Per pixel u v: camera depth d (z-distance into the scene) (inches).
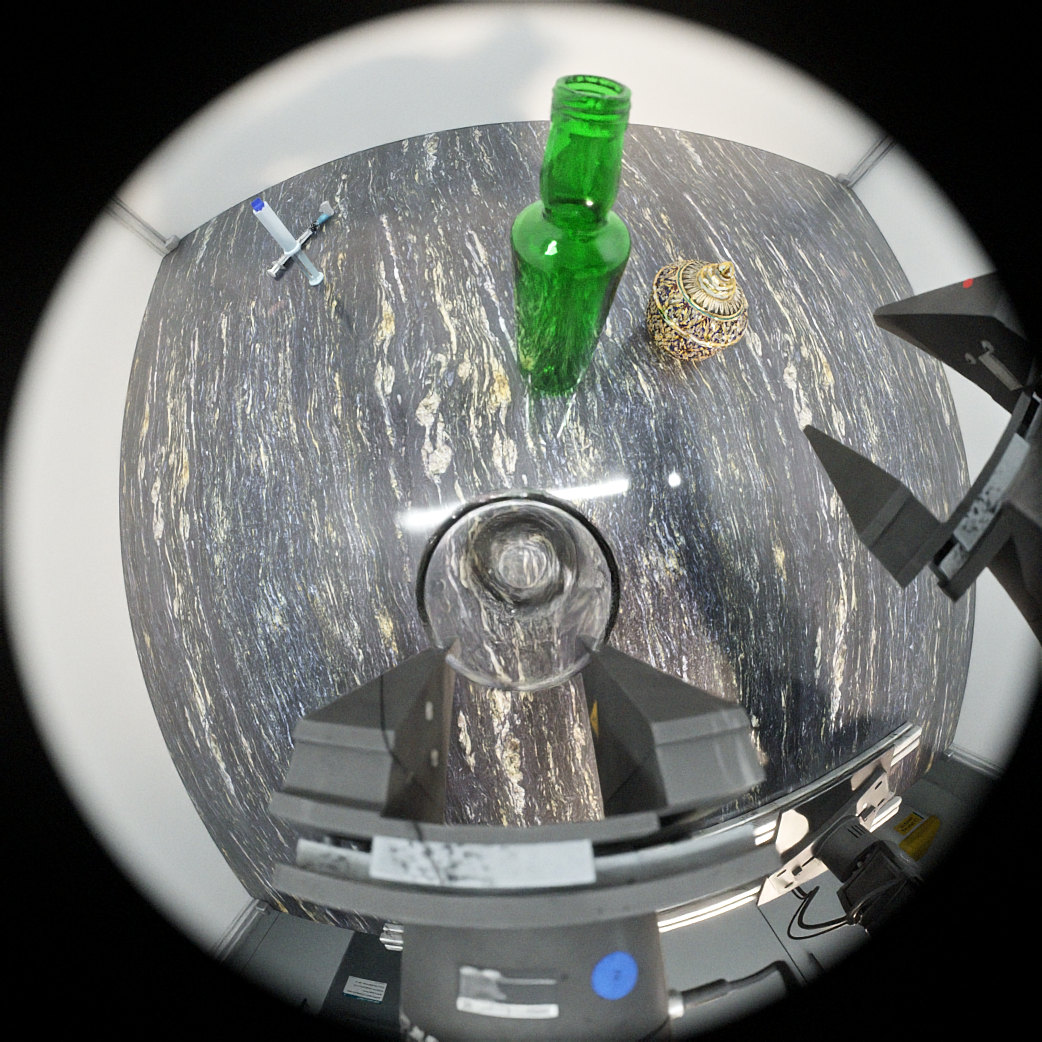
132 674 10.11
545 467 11.24
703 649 11.18
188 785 10.67
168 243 10.59
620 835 2.03
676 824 3.30
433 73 7.77
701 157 11.73
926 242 8.93
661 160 11.67
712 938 25.20
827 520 11.35
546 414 11.27
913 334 3.74
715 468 11.31
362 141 10.88
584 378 11.32
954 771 26.61
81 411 8.13
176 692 10.82
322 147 10.33
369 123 9.86
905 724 11.06
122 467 10.99
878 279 11.76
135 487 10.99
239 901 9.50
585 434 11.28
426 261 11.36
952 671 11.34
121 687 9.19
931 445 11.56
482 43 6.43
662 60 7.12
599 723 4.71
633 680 3.98
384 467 11.17
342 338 11.25
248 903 9.85
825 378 11.49
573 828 2.09
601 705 4.65
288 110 7.17
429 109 9.96
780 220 11.69
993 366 2.17
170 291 11.21
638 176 11.61
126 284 9.14
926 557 2.73
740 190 11.70
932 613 11.37
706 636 11.19
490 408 11.25
